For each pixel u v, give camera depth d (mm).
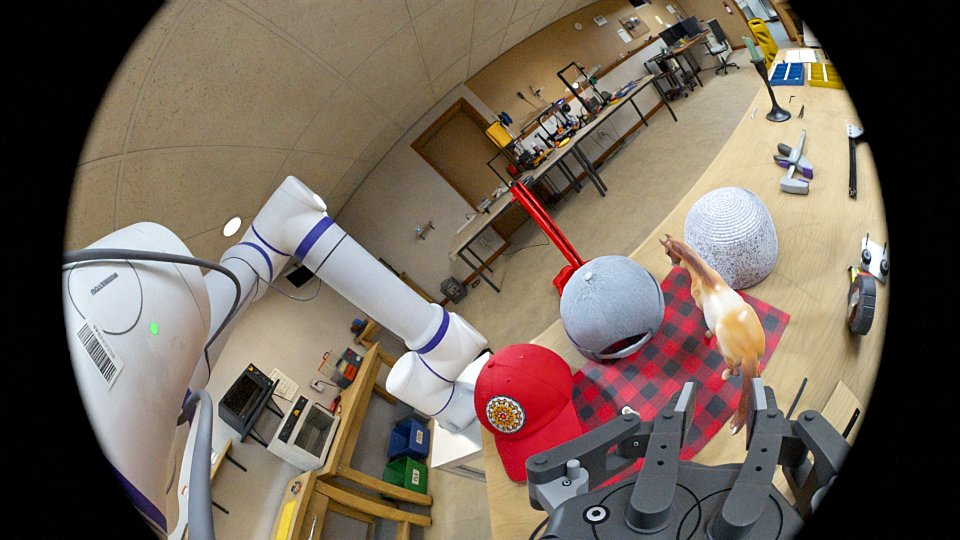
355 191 3163
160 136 241
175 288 54
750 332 116
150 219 371
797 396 73
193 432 582
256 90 581
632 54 2454
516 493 277
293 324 2010
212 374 983
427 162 3101
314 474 817
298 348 1884
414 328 608
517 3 1391
